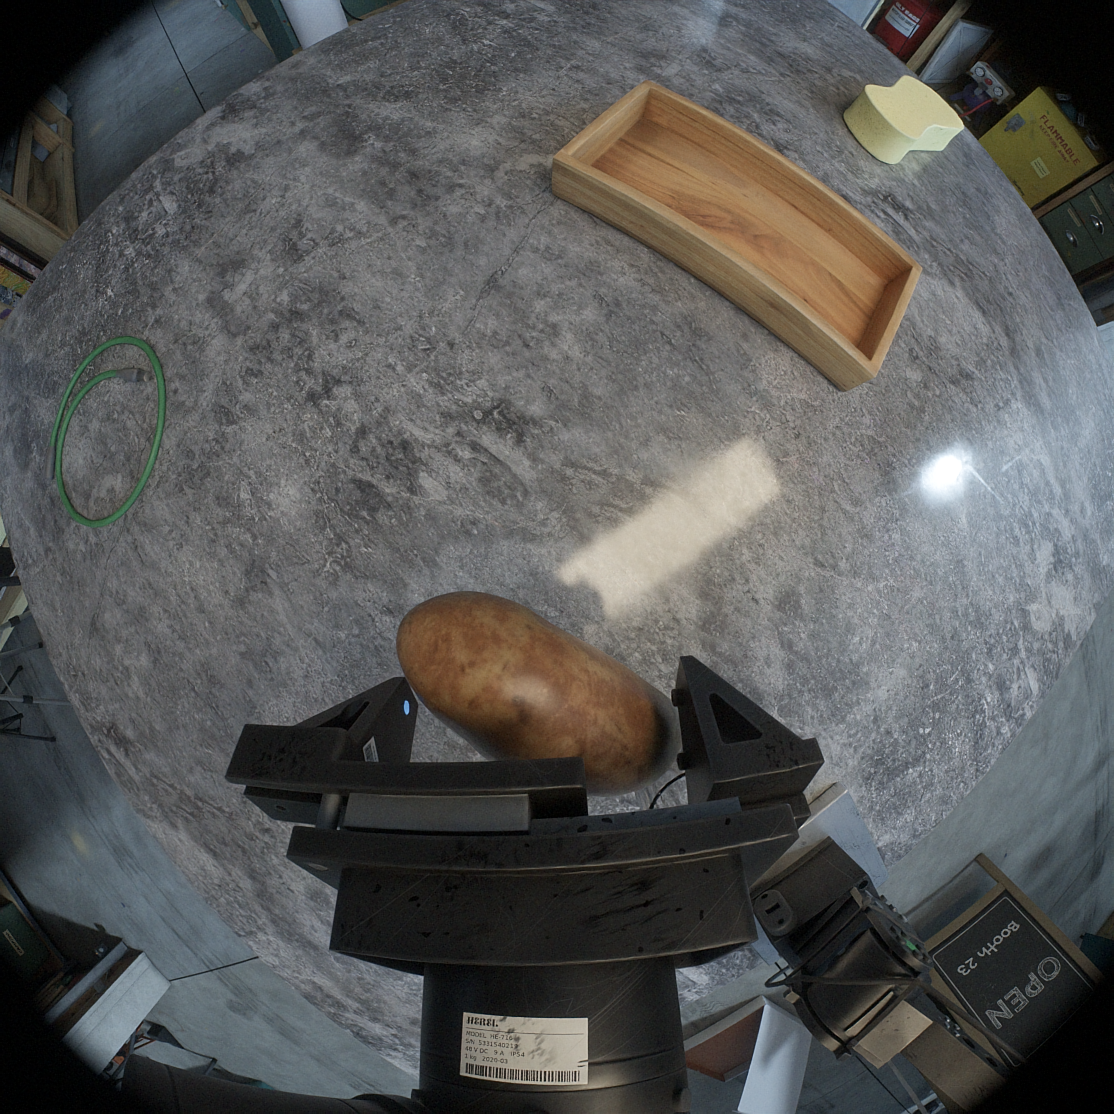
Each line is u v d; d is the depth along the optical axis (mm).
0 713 1138
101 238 332
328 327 348
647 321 357
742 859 84
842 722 371
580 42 347
